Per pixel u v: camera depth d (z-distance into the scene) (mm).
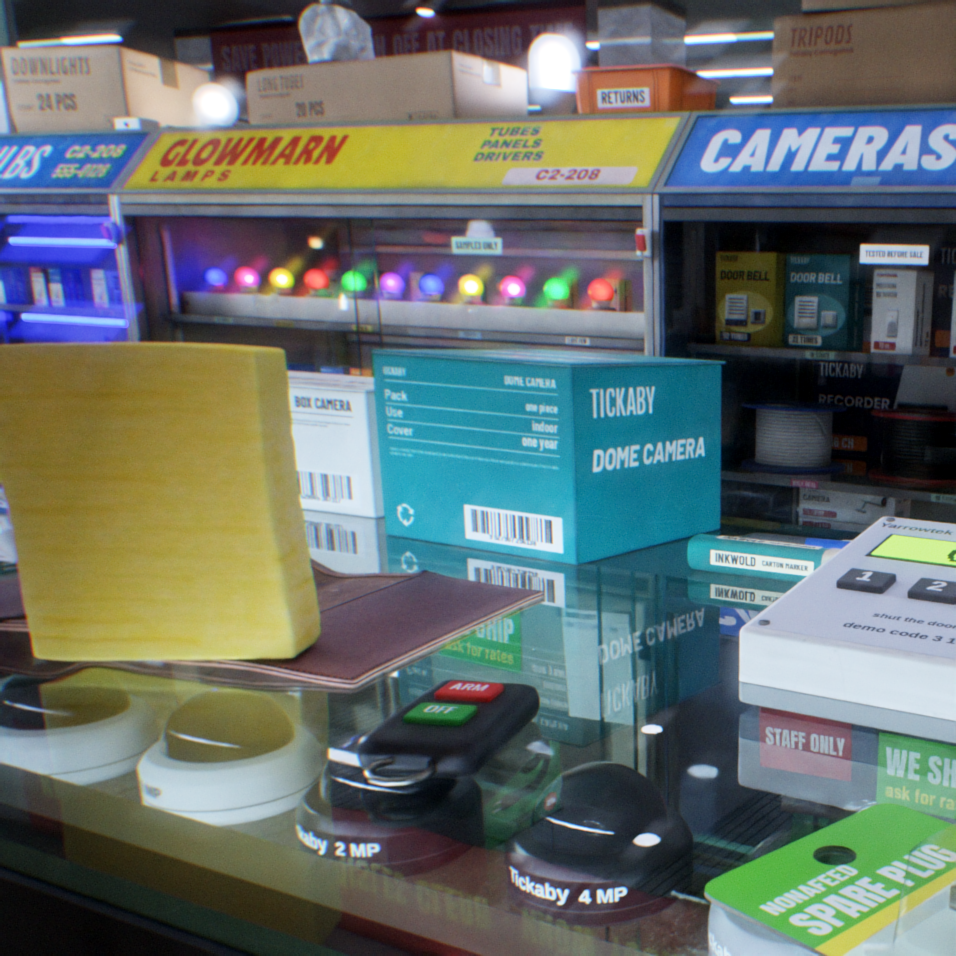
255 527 373
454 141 2027
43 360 354
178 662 391
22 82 2605
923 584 390
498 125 2011
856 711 358
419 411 597
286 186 2116
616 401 583
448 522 607
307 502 692
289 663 389
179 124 2692
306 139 2171
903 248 1670
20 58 2590
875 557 422
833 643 357
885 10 1789
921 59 1781
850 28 1819
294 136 2188
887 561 418
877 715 355
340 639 417
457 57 2191
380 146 2088
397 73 2258
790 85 1887
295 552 390
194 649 383
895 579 400
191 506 370
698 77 2070
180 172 2248
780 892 255
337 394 663
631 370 590
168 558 374
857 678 355
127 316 2356
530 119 1989
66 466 363
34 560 371
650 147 1859
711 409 663
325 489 684
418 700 336
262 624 383
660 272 1835
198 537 373
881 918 246
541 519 579
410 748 305
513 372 563
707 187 1771
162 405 361
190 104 2715
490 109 2279
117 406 360
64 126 2608
